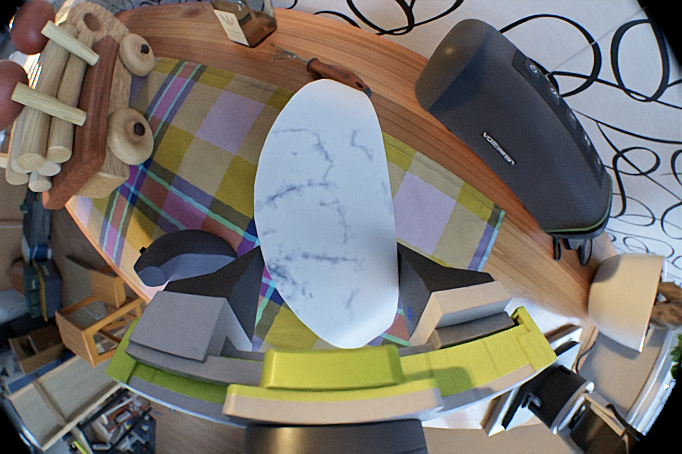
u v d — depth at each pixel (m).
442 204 0.198
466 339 0.065
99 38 0.095
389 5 0.172
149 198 0.198
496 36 0.098
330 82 0.125
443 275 0.088
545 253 0.199
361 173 0.117
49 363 0.753
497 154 0.159
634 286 0.096
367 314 0.117
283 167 0.117
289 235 0.117
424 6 0.152
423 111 0.200
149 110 0.199
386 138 0.199
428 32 0.186
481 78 0.112
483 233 0.198
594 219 0.107
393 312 0.121
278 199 0.117
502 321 0.068
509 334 0.062
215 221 0.198
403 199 0.198
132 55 0.146
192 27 0.201
